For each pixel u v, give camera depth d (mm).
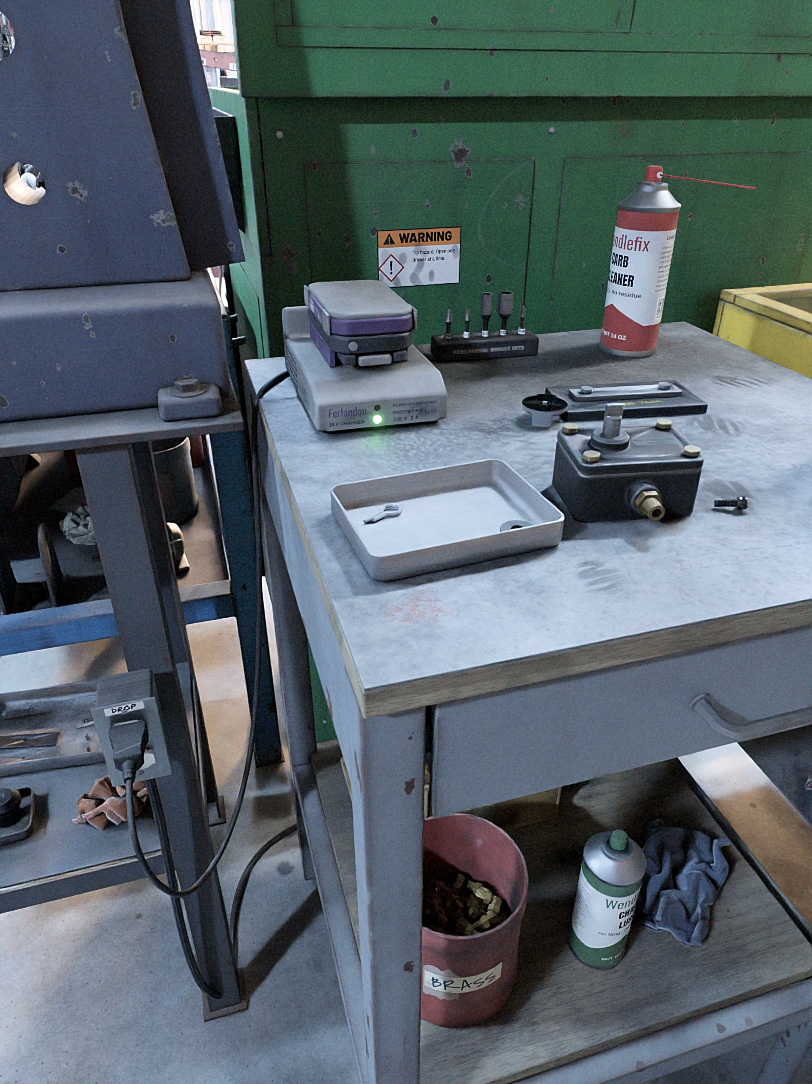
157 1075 1051
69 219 690
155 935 1222
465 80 853
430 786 488
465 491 589
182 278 743
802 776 1044
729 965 884
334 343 678
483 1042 813
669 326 992
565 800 1085
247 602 1321
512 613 460
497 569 501
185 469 1576
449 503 572
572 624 451
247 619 1338
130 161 682
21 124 645
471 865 899
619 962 884
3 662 1788
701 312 1130
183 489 1588
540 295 1044
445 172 926
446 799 486
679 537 537
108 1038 1091
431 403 693
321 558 512
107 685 762
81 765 1056
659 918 905
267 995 1143
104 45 635
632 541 532
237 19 762
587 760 509
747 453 657
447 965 767
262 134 850
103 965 1180
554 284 1040
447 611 462
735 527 549
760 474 623
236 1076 1050
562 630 446
